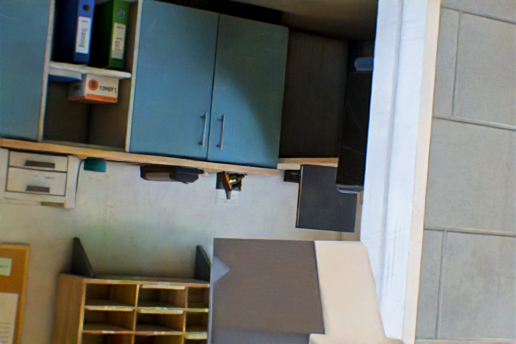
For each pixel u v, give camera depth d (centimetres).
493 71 197.9
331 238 581.3
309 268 9.6
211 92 488.0
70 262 500.3
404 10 194.6
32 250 490.3
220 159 490.7
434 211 190.4
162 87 474.5
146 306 492.7
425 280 189.3
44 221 493.3
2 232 482.7
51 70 455.1
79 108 500.6
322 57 577.4
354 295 9.2
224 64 491.6
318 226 494.7
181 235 531.8
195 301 536.0
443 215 191.5
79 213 502.6
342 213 496.7
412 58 191.3
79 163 502.4
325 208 495.5
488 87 197.3
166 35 475.5
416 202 188.1
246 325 8.8
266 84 504.0
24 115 440.5
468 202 194.8
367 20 521.1
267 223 559.0
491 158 197.8
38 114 443.7
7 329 482.6
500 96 198.9
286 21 541.4
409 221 187.8
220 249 9.8
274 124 506.5
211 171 520.7
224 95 491.7
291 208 567.1
